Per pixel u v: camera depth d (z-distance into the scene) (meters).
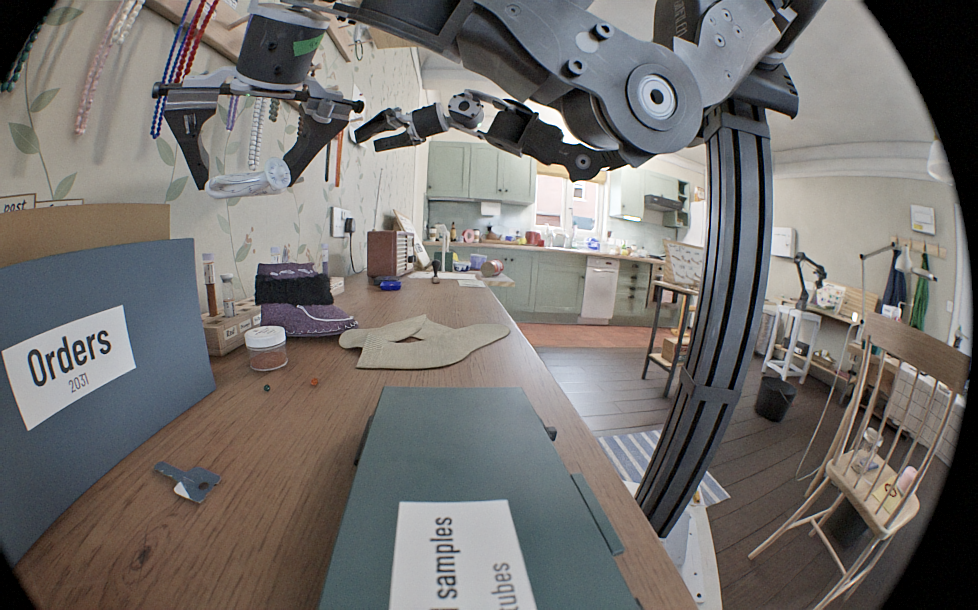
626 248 3.365
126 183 0.162
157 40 0.115
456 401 0.174
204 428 0.147
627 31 1.249
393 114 0.397
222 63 0.238
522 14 0.085
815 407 1.230
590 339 2.993
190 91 0.111
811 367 1.780
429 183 3.317
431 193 3.348
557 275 3.366
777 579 0.342
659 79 0.091
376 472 0.112
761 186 0.183
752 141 0.170
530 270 3.348
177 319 0.154
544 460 0.123
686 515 0.270
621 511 0.112
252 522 0.094
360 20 0.100
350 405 0.203
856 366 1.140
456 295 0.648
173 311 0.150
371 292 0.649
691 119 0.098
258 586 0.065
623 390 1.872
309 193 0.617
